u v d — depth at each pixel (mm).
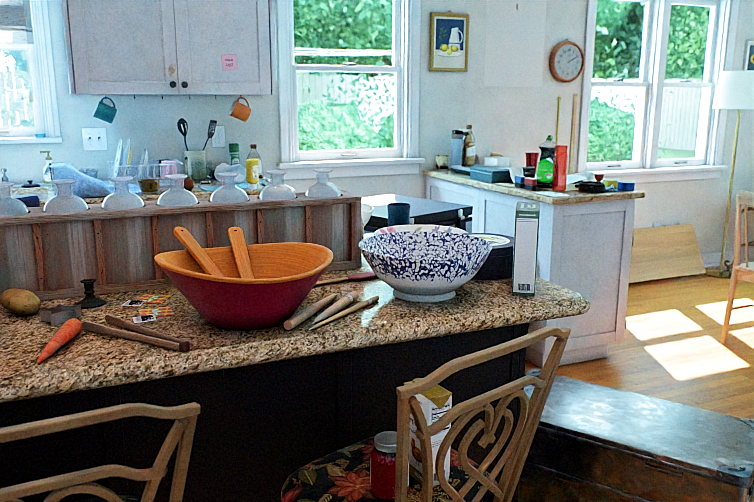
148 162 3841
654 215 5425
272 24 3640
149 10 3397
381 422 1765
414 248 1786
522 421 1294
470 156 4295
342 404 1703
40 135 3576
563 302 1629
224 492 1630
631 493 2147
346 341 1401
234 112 3704
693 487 2034
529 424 1324
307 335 1387
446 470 1407
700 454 2064
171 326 1435
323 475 1439
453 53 4438
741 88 5071
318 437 1700
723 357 3778
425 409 1362
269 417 1637
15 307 1473
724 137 5555
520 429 1299
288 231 1826
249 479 1649
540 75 4745
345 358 1680
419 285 1552
